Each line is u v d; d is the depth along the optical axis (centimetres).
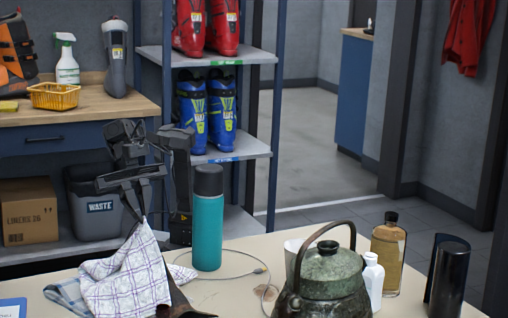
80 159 324.7
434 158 407.4
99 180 140.0
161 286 136.8
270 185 322.1
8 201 279.9
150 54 297.4
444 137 397.8
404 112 401.6
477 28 354.4
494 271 234.5
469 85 375.7
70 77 298.9
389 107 412.0
